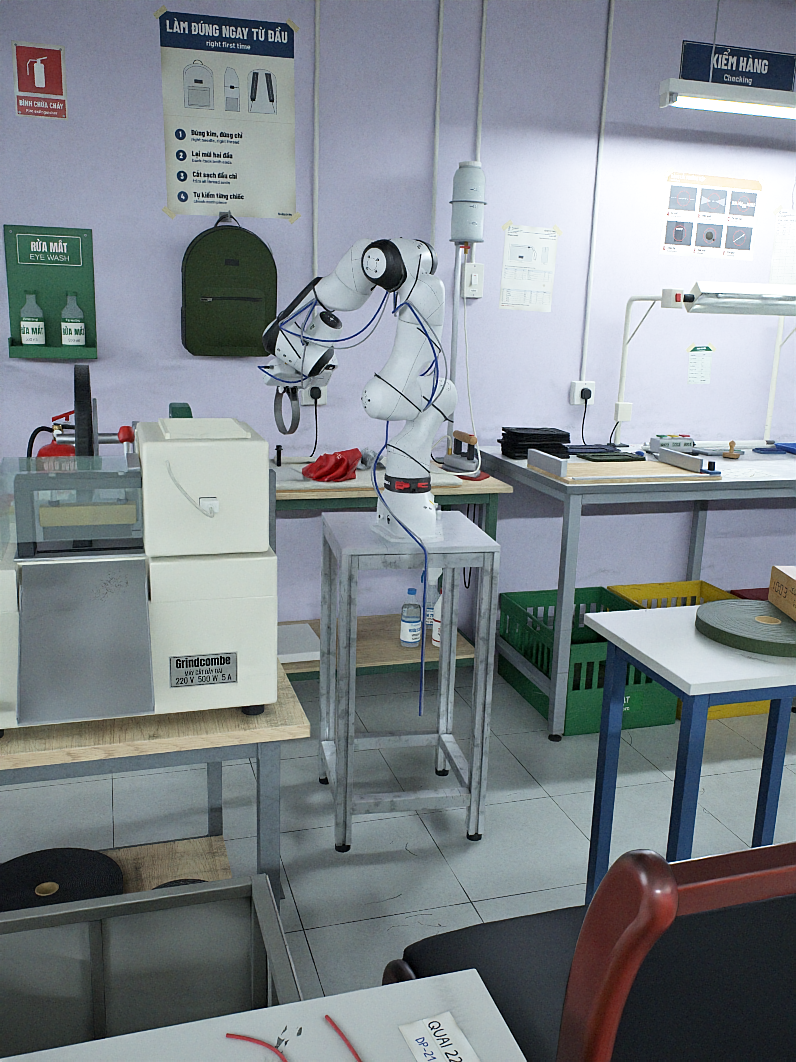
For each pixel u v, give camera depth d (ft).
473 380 11.426
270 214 10.284
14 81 9.285
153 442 3.871
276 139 10.122
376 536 7.629
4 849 7.746
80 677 3.641
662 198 11.595
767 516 13.180
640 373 12.071
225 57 9.789
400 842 8.024
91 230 9.787
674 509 12.704
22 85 9.313
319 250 10.529
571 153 11.122
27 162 9.485
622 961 2.442
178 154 9.873
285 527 11.164
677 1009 2.739
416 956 4.343
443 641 8.826
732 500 12.945
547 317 11.517
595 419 12.036
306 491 9.313
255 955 4.236
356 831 8.169
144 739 4.026
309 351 8.094
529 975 4.134
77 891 6.151
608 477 9.391
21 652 3.655
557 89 10.894
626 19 10.940
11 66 9.252
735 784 9.203
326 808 8.522
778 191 12.041
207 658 4.110
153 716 4.248
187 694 4.123
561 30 10.749
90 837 7.953
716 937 2.645
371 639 10.755
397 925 6.956
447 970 4.190
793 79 11.732
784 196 12.083
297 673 9.838
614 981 2.490
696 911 2.497
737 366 12.469
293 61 9.990
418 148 10.587
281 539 11.184
